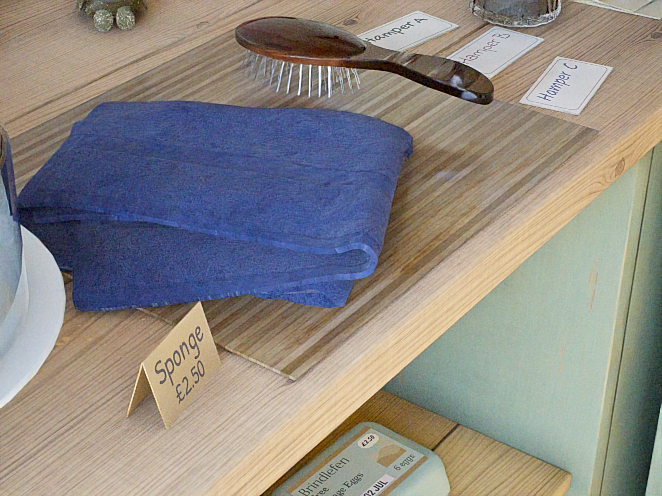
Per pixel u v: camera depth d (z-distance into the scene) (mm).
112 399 752
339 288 815
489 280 903
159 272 826
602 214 1176
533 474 1321
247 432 730
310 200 868
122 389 759
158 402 724
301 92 1074
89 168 899
